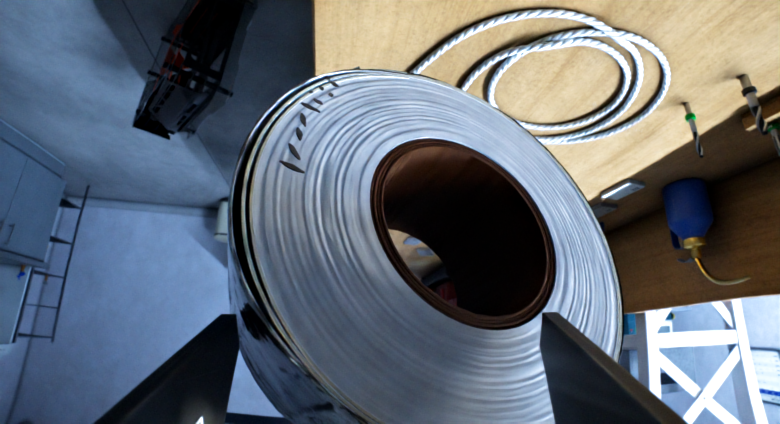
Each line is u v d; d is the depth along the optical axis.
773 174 0.457
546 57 0.335
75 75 1.690
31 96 1.850
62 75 1.683
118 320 3.314
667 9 0.257
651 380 0.691
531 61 0.343
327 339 0.083
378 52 0.349
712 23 0.261
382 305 0.093
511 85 0.382
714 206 0.555
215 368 0.087
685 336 0.734
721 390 3.001
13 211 2.205
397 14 0.302
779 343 2.590
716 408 0.697
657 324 0.736
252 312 0.083
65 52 1.520
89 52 1.533
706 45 0.285
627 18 0.274
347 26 0.318
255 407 3.273
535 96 0.395
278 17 1.398
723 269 0.527
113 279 3.422
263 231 0.091
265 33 1.483
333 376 0.080
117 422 0.051
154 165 2.791
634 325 3.299
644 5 0.258
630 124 0.413
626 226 0.788
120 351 3.230
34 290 3.163
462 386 0.089
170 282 3.504
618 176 0.566
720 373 0.720
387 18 0.307
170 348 3.318
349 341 0.085
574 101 0.396
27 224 2.344
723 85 0.330
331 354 0.082
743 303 2.911
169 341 3.336
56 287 3.300
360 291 0.093
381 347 0.087
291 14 1.383
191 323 3.420
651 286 0.692
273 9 1.357
